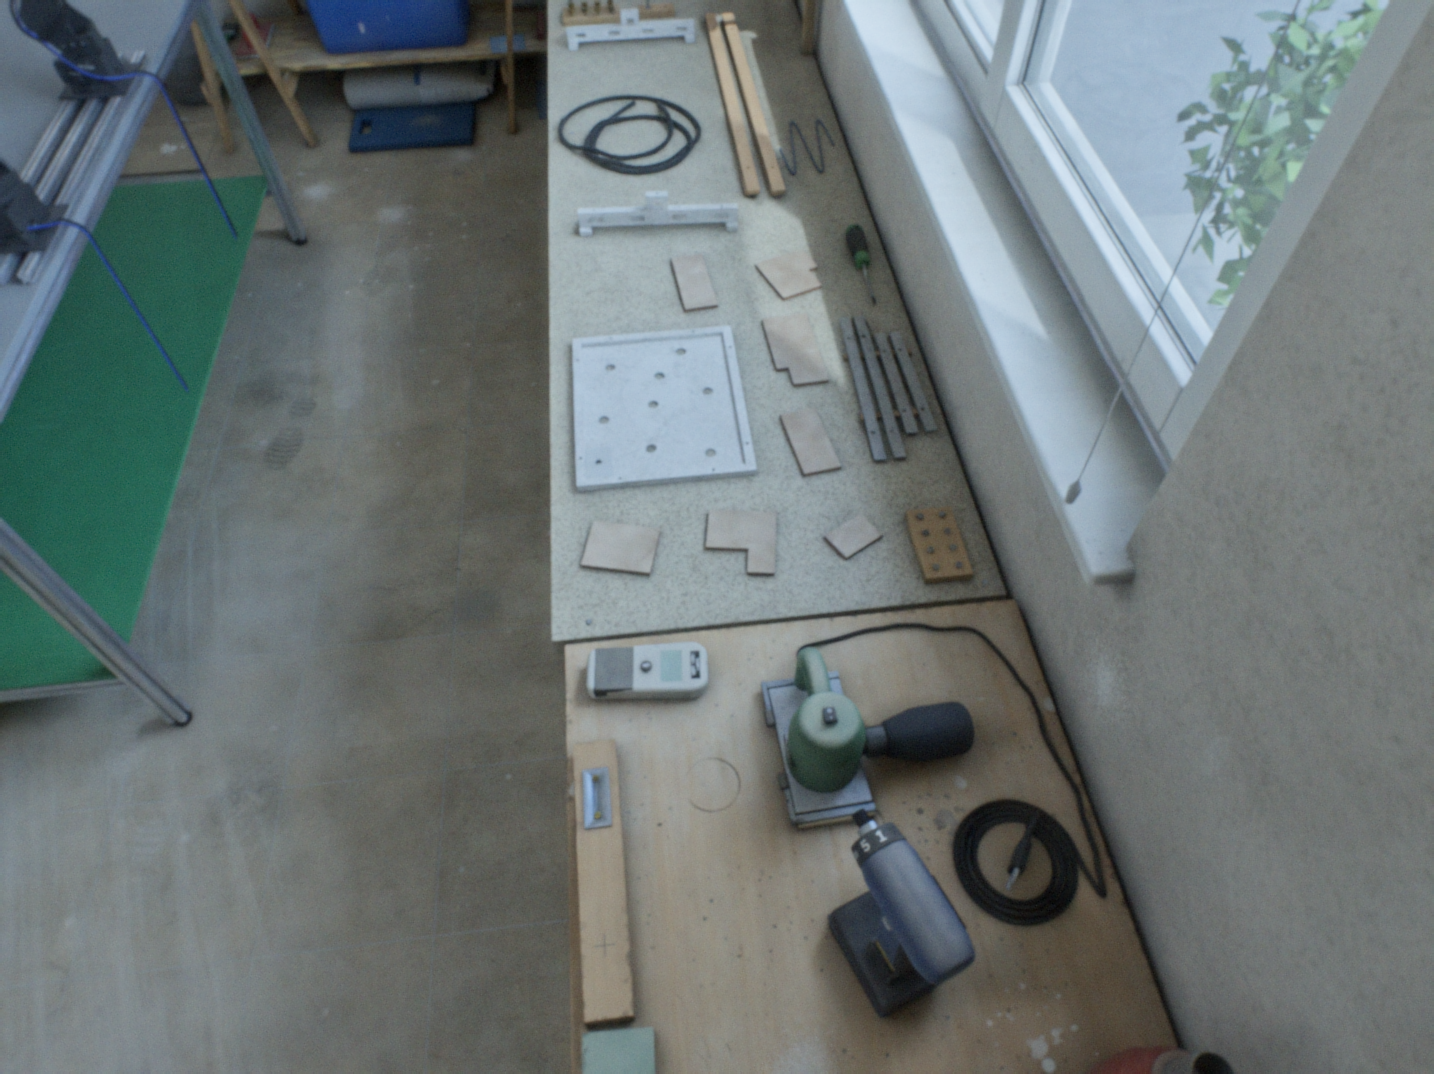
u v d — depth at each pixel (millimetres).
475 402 2612
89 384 2335
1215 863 848
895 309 1638
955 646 1205
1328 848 696
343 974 1720
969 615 1233
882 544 1329
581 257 1736
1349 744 663
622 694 1150
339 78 3719
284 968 1727
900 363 1541
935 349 1520
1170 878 931
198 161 2193
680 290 1663
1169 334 989
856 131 1897
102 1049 1649
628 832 1062
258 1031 1664
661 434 1457
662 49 2216
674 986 965
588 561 1306
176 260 2636
